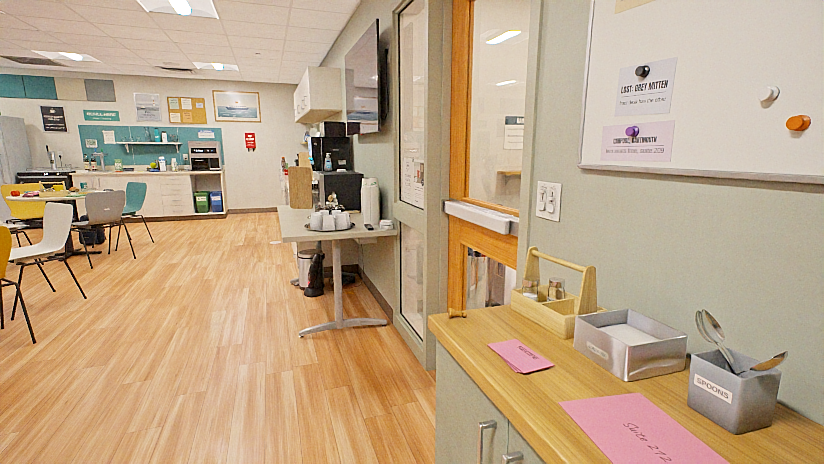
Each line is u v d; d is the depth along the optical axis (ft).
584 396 2.507
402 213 9.131
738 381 2.145
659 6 2.986
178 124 25.518
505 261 5.992
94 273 14.722
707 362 2.289
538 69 4.371
